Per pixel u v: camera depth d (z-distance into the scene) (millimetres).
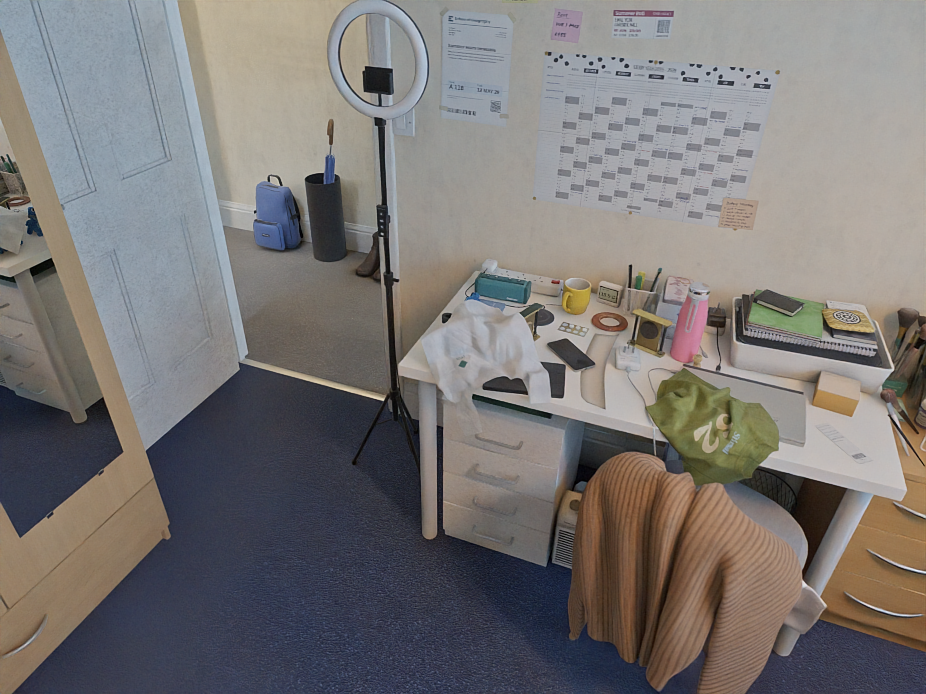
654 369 1733
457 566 2093
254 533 2192
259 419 2681
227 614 1940
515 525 2020
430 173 2104
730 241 1864
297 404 2766
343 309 3428
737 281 1917
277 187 3835
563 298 1917
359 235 3947
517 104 1886
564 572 2079
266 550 2135
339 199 3728
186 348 2618
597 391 1653
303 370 2970
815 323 1695
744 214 1810
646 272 2007
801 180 1715
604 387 1640
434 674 1795
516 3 1748
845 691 1771
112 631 1889
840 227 1739
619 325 1909
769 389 1641
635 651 1483
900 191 1644
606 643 1879
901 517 1638
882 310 1809
